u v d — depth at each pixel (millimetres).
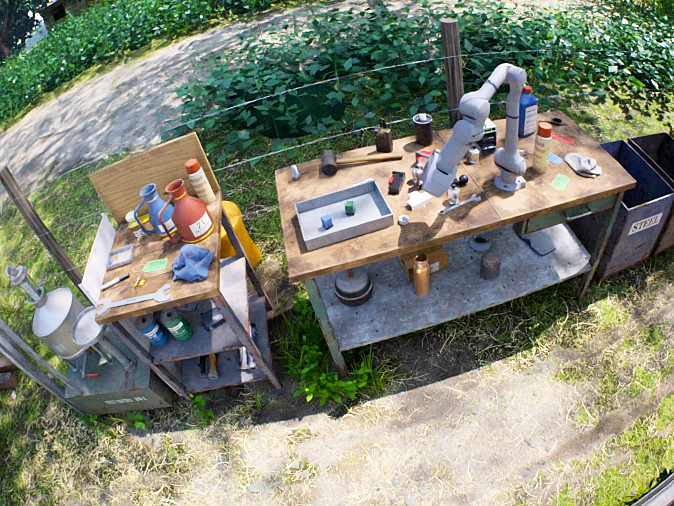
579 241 1833
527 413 1580
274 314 2257
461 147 1077
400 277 1915
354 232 1339
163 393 1828
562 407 1545
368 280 1796
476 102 987
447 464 1513
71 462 1709
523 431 1525
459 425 1628
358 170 1602
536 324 1884
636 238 1690
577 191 1306
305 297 2191
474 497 1373
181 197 1380
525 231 1415
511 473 1404
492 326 1940
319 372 1875
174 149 1507
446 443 1583
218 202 1637
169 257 1461
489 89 1004
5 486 1535
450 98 1757
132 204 1641
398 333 1714
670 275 1820
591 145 1482
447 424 1645
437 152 1165
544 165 1375
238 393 1945
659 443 1214
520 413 1590
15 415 1958
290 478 1593
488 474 1431
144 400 1800
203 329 1689
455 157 1108
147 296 1329
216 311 1702
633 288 1852
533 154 1495
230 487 1588
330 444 1686
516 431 1535
